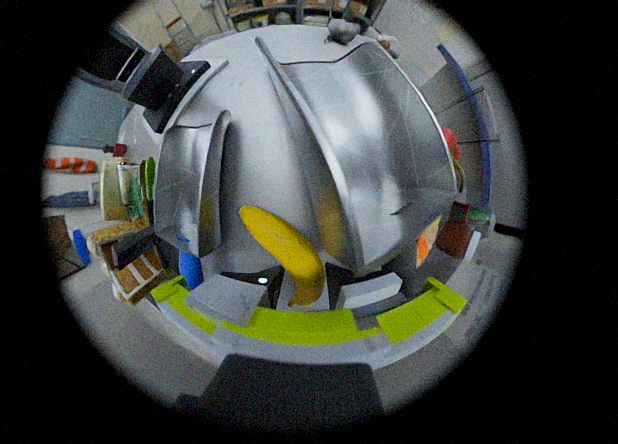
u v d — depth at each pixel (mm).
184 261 78
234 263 127
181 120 108
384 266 60
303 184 113
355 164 108
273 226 88
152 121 86
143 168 109
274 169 113
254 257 124
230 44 85
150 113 84
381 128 93
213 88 102
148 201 108
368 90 82
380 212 68
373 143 104
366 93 86
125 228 77
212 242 84
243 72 98
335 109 102
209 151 73
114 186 72
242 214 99
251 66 96
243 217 97
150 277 88
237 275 66
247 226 94
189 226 114
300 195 115
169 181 95
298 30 76
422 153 57
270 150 111
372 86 74
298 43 85
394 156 92
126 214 114
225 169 114
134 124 102
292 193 115
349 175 110
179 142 97
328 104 101
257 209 99
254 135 110
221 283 51
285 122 107
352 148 106
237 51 90
